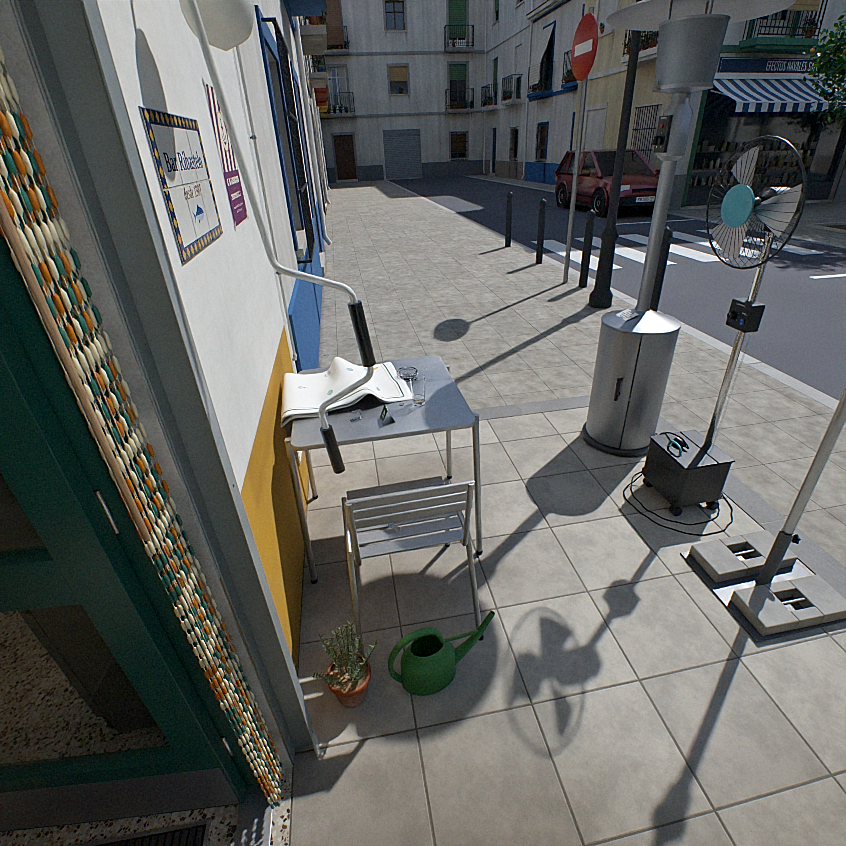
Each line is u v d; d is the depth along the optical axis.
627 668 1.688
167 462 0.862
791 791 1.334
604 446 2.846
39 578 0.853
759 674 1.642
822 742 1.440
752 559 2.014
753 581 1.981
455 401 1.939
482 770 1.428
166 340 0.810
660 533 2.262
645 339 2.458
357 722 1.567
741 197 1.724
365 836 1.296
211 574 1.012
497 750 1.475
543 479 2.664
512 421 3.230
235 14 0.974
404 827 1.311
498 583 2.047
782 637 1.759
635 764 1.421
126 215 0.708
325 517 2.462
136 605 0.924
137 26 0.929
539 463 2.798
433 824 1.314
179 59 1.193
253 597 1.143
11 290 0.655
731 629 1.801
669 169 2.203
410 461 2.870
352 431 1.766
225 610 1.071
